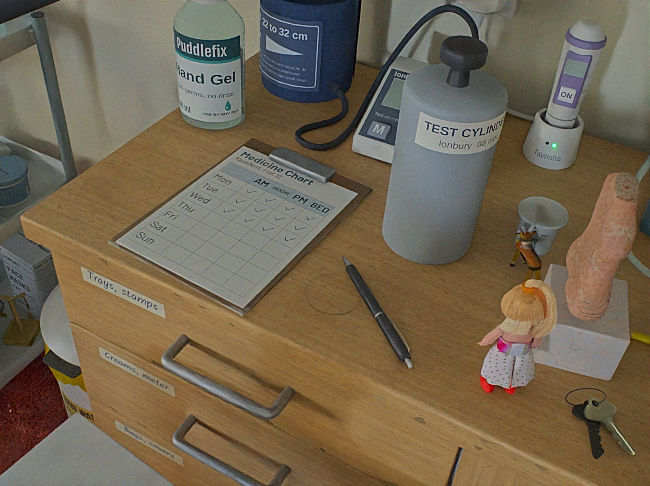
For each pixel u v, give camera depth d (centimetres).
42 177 139.7
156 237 67.8
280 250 67.5
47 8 125.1
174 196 72.9
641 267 68.0
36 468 62.0
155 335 72.9
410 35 84.7
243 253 66.9
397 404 57.0
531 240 68.1
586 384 58.1
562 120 78.5
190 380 66.5
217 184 74.6
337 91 87.0
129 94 127.3
